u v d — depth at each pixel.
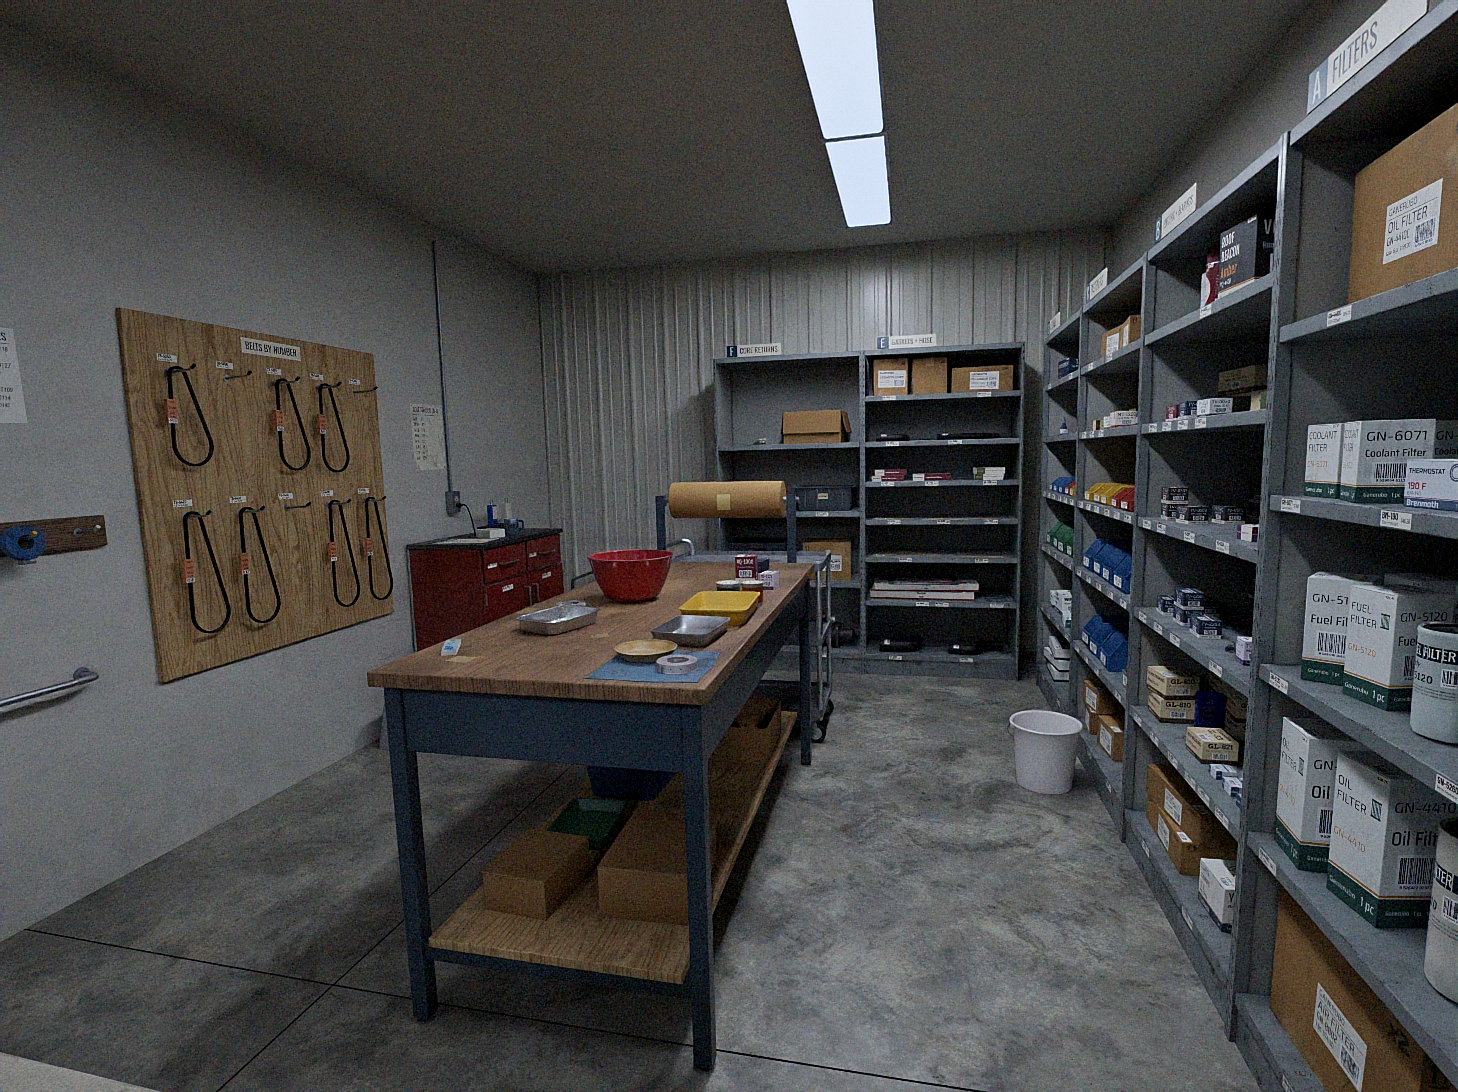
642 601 2.441
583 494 5.460
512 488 5.010
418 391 4.040
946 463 4.809
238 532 2.924
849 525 5.001
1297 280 1.483
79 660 2.373
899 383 4.459
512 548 4.122
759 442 4.657
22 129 2.199
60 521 2.297
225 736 2.894
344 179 3.442
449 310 4.308
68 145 2.325
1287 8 2.249
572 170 3.420
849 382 4.885
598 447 5.389
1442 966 1.104
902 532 4.927
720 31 2.328
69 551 2.343
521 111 2.828
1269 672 1.533
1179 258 2.301
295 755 3.230
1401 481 1.232
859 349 4.888
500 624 2.154
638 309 5.194
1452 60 1.123
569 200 3.814
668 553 2.542
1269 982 1.661
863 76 2.473
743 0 2.171
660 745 1.583
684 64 2.520
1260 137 2.569
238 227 2.936
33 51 2.222
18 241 2.195
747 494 3.269
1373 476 1.248
